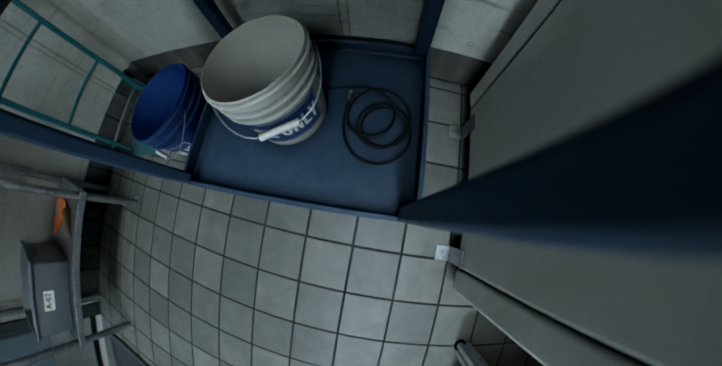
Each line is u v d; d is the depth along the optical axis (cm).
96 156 17.9
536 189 5.3
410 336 53.9
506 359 50.9
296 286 56.8
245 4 43.1
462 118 67.0
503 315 27.3
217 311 54.2
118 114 62.6
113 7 27.2
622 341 8.0
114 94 56.9
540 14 24.4
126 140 67.0
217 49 30.1
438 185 62.7
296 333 53.8
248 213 60.9
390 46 52.0
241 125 51.3
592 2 13.0
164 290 54.4
